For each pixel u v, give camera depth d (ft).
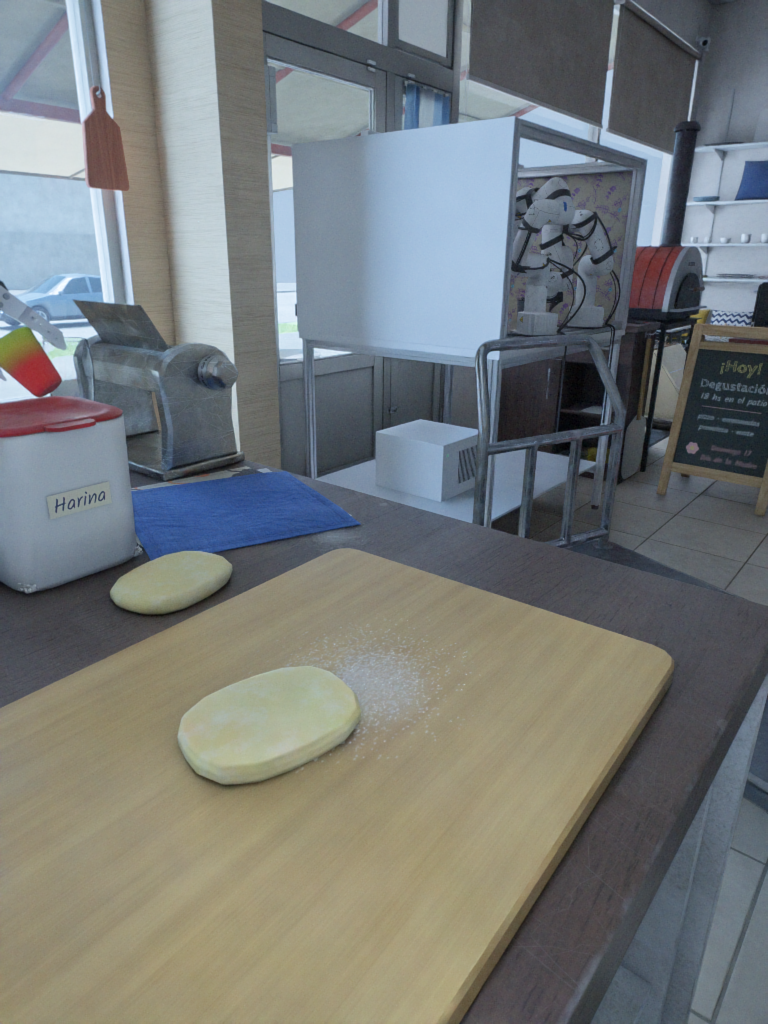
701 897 1.986
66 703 1.226
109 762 1.085
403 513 2.300
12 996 0.741
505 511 8.779
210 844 0.936
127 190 7.336
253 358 8.117
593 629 1.493
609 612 1.668
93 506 1.760
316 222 8.562
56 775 1.057
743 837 4.795
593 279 9.310
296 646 1.414
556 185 7.696
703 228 21.242
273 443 8.679
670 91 18.760
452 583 1.697
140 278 7.965
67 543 1.735
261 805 1.003
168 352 2.507
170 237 8.051
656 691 1.286
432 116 11.464
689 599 1.736
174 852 0.923
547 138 7.219
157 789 1.031
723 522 10.596
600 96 15.696
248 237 7.670
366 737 1.148
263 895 0.862
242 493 2.442
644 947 2.084
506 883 0.882
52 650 1.480
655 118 18.366
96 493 1.758
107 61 7.135
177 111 7.412
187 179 7.597
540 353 8.281
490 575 1.856
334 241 8.461
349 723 1.137
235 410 8.132
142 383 2.595
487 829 0.966
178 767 1.076
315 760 1.094
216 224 7.491
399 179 7.648
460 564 1.920
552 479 10.082
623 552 7.069
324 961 0.782
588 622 1.620
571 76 14.500
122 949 0.793
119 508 1.827
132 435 3.072
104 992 0.746
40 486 1.645
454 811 0.996
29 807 0.995
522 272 8.062
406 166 7.549
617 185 9.710
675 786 1.117
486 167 6.970
